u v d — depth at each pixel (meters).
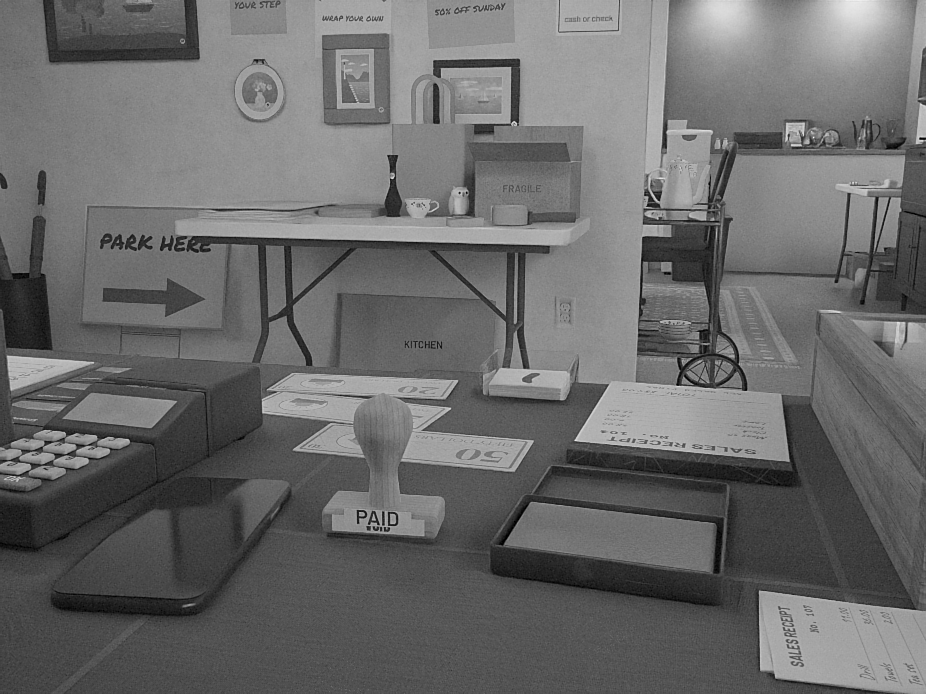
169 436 0.558
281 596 0.420
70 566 0.449
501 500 0.538
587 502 0.494
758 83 7.674
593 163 3.072
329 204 3.088
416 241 2.610
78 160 3.510
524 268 2.959
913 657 0.368
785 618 0.399
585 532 0.459
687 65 7.773
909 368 0.714
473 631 0.390
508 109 3.082
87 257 3.524
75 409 0.583
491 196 2.829
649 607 0.412
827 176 7.300
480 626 0.394
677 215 3.304
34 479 0.472
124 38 3.350
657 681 0.354
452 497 0.542
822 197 7.340
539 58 3.043
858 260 7.014
